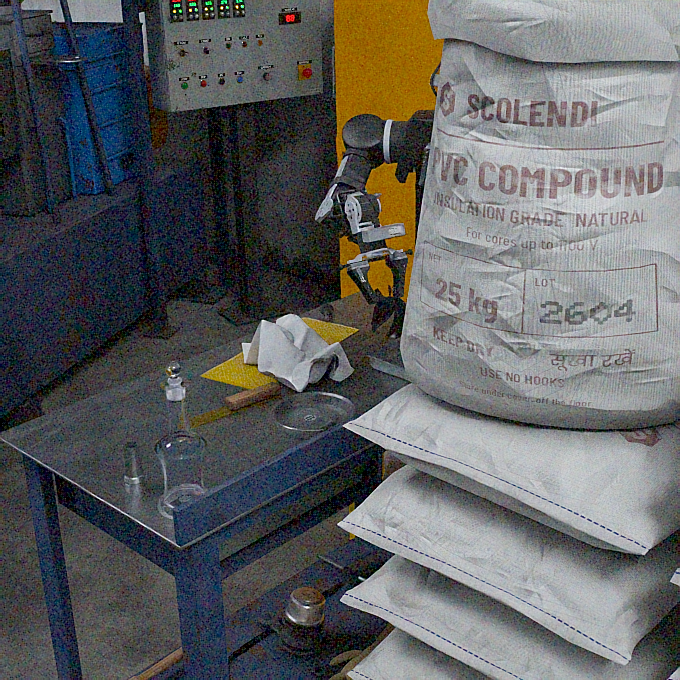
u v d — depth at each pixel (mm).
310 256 4994
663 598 1259
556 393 1231
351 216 2132
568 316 1181
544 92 1101
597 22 1052
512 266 1180
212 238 5291
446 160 1211
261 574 2837
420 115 2369
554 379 1222
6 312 3469
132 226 4209
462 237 1216
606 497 1183
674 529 1228
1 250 3525
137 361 4196
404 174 2400
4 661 2532
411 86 3490
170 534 1503
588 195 1131
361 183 2371
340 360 1989
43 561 1894
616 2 1047
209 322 4572
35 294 3616
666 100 1128
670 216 1170
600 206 1135
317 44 4294
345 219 2190
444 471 1347
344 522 1468
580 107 1100
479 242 1200
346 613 2323
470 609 1410
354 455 1715
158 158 4770
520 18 1067
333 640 2239
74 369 4138
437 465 1351
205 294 4865
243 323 4530
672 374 1228
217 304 4778
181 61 4010
